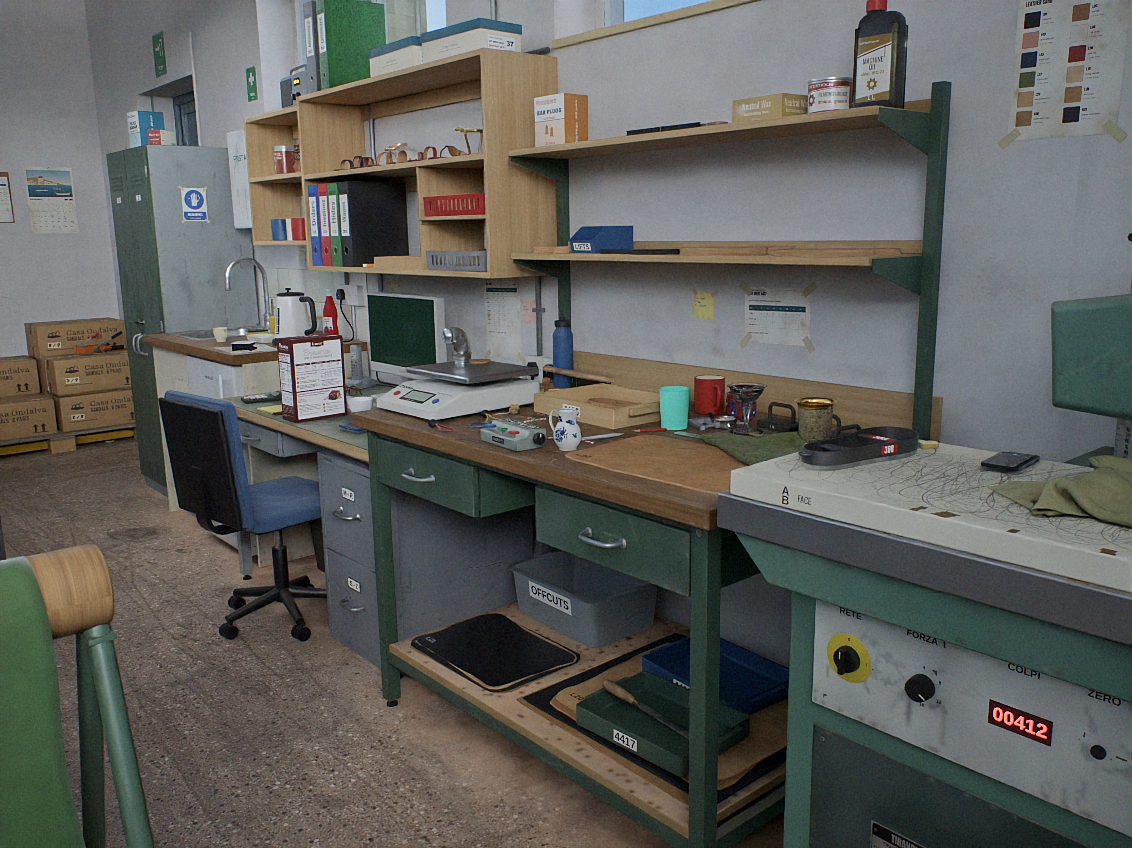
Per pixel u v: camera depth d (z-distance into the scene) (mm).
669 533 1785
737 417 2352
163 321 4675
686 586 1770
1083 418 1936
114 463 5827
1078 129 1865
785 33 2340
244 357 3783
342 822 2237
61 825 978
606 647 2685
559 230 2983
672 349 2780
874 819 1497
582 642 2699
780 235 2435
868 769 1492
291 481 3497
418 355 3508
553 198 3043
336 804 2308
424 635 2759
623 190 2841
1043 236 1945
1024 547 1188
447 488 2361
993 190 2008
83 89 6590
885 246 2162
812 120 2002
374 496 2652
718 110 2529
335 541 3138
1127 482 1295
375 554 2697
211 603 3583
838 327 2343
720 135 2266
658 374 2786
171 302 4685
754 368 2560
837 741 1530
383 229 3672
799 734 1596
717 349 2650
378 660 3022
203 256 4755
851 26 2203
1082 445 1945
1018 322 2008
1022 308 1997
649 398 2571
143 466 5232
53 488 5272
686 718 2244
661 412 2327
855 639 1468
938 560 1269
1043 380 1986
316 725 2680
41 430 6001
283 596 3353
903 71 1983
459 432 2336
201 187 4702
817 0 2260
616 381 2928
